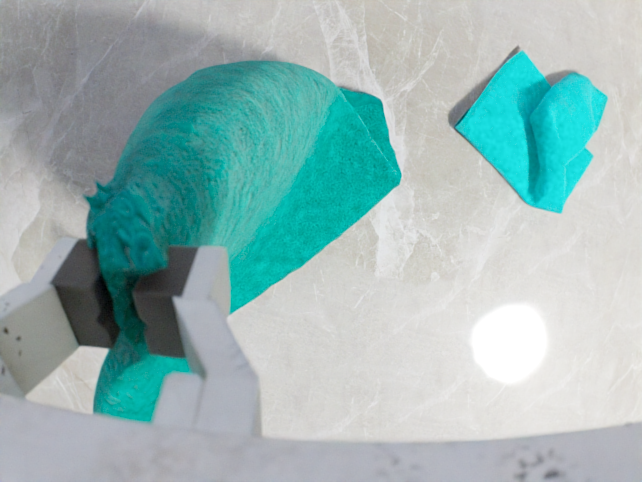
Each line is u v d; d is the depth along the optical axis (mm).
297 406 443
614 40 421
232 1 386
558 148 388
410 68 408
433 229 431
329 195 392
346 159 387
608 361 473
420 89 412
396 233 428
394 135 415
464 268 439
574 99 400
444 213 429
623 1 415
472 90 416
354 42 401
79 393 423
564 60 419
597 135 433
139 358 93
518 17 409
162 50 387
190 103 154
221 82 188
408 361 447
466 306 444
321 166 385
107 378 102
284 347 434
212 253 89
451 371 453
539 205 418
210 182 125
